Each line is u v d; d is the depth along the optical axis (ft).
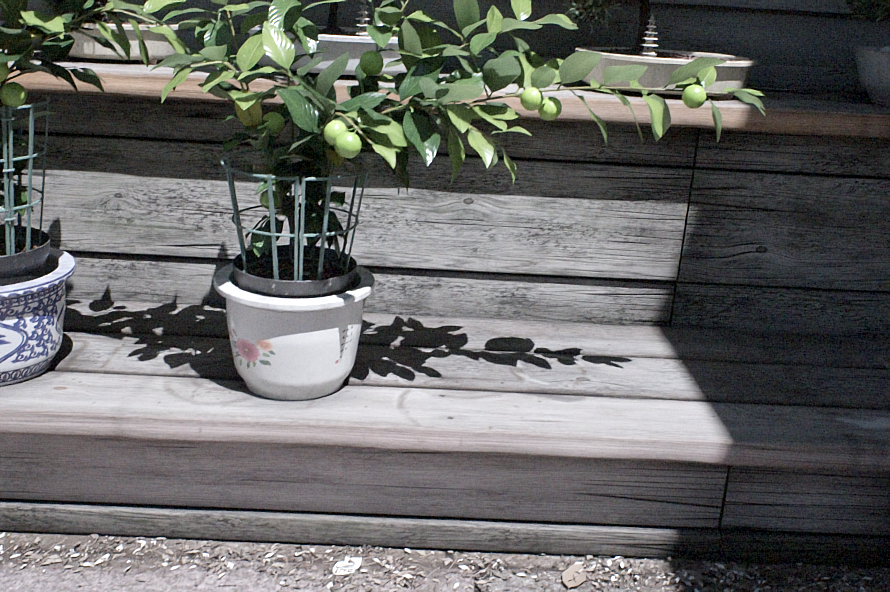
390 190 4.889
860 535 4.528
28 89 4.549
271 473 4.115
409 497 4.162
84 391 3.995
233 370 4.284
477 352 4.649
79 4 3.678
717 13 5.547
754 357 4.792
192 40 5.497
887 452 3.934
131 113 4.764
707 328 5.185
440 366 4.457
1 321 3.843
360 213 4.927
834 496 4.185
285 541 4.181
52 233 4.943
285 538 4.175
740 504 4.191
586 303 5.128
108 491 4.133
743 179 4.896
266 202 3.924
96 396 3.957
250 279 3.852
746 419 4.099
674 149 4.858
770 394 4.368
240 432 3.864
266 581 3.929
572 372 4.478
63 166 4.829
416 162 4.842
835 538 4.232
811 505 4.198
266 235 3.861
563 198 4.913
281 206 3.848
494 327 4.986
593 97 4.606
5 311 3.839
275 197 3.928
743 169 5.301
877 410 4.268
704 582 4.107
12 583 3.833
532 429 3.899
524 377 4.392
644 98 3.732
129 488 4.130
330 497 4.157
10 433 3.857
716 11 5.543
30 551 4.012
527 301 5.119
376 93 3.719
